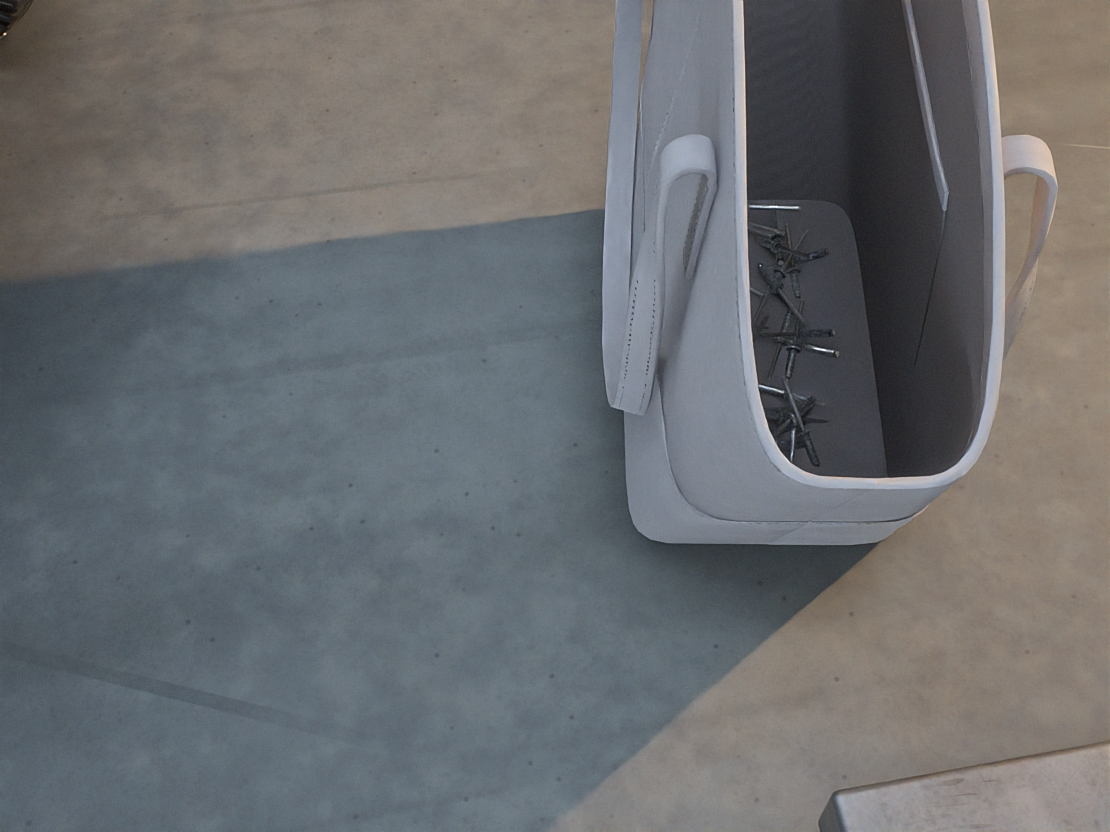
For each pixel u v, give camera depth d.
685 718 0.648
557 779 0.633
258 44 0.913
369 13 0.929
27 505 0.718
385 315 0.785
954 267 0.511
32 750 0.644
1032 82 0.883
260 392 0.756
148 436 0.741
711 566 0.693
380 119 0.873
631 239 0.756
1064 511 0.708
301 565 0.696
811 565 0.692
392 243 0.815
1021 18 0.917
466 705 0.654
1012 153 0.454
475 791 0.630
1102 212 0.821
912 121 0.582
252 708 0.654
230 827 0.623
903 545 0.698
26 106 0.884
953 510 0.709
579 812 0.624
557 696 0.655
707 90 0.512
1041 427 0.737
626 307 0.731
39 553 0.702
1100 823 0.550
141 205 0.835
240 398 0.754
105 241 0.819
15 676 0.665
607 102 0.878
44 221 0.828
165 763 0.640
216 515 0.713
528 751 0.641
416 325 0.781
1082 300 0.784
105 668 0.667
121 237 0.821
